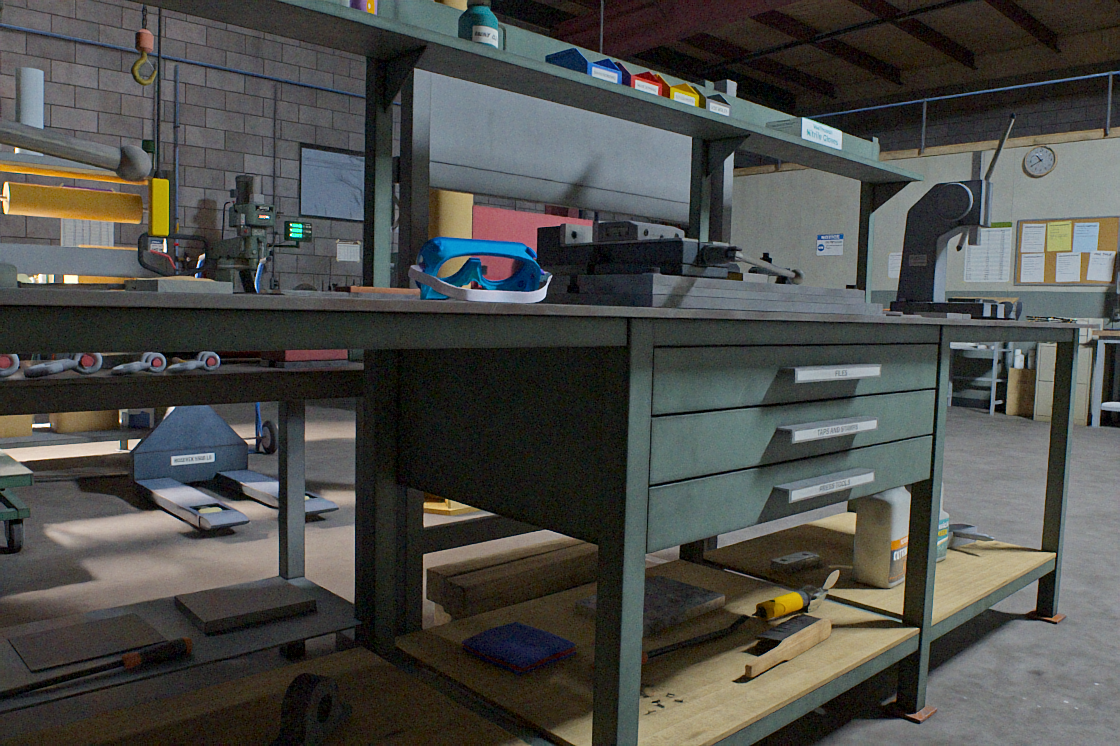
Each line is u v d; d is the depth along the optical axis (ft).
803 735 5.989
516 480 4.681
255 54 29.171
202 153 28.233
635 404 3.874
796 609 6.419
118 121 26.378
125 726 4.424
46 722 5.795
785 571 7.483
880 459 5.576
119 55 26.230
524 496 4.636
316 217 31.305
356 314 2.903
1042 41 39.067
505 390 4.724
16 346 2.219
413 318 3.059
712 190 8.857
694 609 6.339
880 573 7.102
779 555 8.055
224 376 5.182
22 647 5.374
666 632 6.033
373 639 5.535
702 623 6.227
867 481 5.266
